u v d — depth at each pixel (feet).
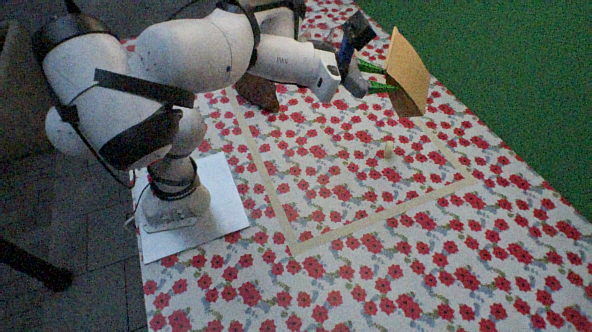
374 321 2.685
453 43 4.097
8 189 6.982
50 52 1.276
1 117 6.610
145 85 1.353
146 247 3.067
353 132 3.976
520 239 3.106
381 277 2.903
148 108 1.365
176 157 2.501
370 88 2.229
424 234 3.149
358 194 3.435
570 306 2.737
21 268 4.854
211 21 1.601
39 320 5.386
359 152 3.783
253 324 2.683
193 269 2.969
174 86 1.414
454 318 2.692
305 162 3.703
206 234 3.140
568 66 2.951
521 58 3.336
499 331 2.629
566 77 2.995
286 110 4.226
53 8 11.743
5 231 6.380
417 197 3.402
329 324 2.676
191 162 3.048
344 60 2.192
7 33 7.446
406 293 2.817
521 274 2.904
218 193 3.423
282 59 2.011
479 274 2.909
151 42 1.335
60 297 5.606
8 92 6.478
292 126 4.050
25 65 7.475
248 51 1.754
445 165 3.652
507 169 3.608
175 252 3.033
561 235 3.125
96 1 12.022
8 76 6.653
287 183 3.531
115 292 5.645
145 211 3.062
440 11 4.132
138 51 1.377
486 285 2.850
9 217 6.568
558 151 3.278
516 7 3.223
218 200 3.371
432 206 3.336
